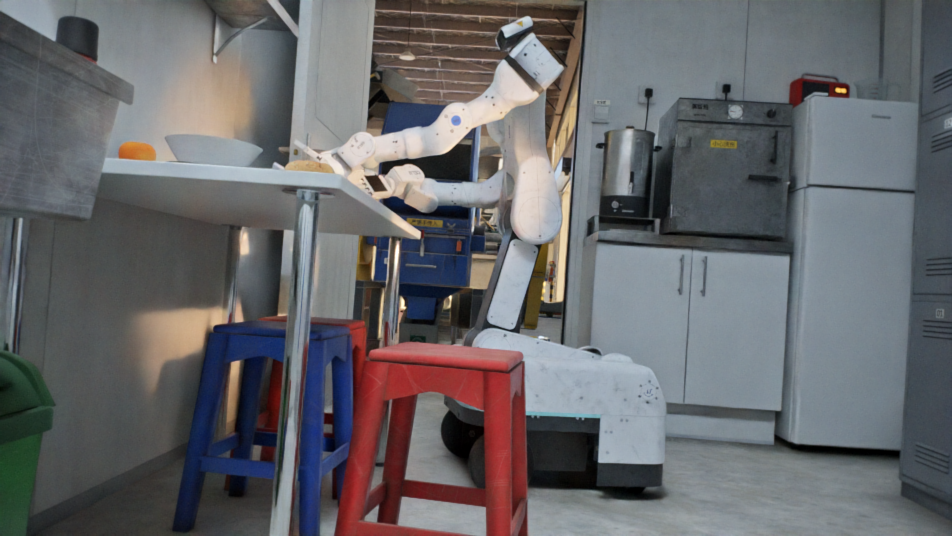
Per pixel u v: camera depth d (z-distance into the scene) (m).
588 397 2.076
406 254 5.249
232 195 1.437
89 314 1.690
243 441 1.884
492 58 26.045
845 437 2.976
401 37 24.982
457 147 5.122
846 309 2.993
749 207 3.184
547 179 2.218
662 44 3.694
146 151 1.325
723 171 3.194
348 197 1.320
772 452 2.983
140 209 1.895
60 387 1.593
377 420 1.270
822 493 2.354
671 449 2.897
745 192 3.187
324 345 1.652
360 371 2.194
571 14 22.320
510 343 2.200
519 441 1.456
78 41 1.328
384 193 2.419
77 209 0.942
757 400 3.102
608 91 3.698
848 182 3.010
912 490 2.318
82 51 1.331
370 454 1.266
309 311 1.265
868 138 3.012
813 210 3.012
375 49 26.238
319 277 2.968
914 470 2.300
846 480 2.559
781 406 3.151
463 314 5.986
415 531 1.236
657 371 3.123
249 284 2.743
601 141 3.691
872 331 2.985
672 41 3.693
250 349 1.644
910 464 2.325
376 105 6.201
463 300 5.994
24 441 1.107
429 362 1.269
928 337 2.281
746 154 3.192
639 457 2.101
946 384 2.167
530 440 2.178
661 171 3.465
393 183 2.452
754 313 3.114
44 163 0.859
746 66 3.673
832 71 3.653
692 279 3.130
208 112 2.276
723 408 3.170
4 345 1.275
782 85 3.662
